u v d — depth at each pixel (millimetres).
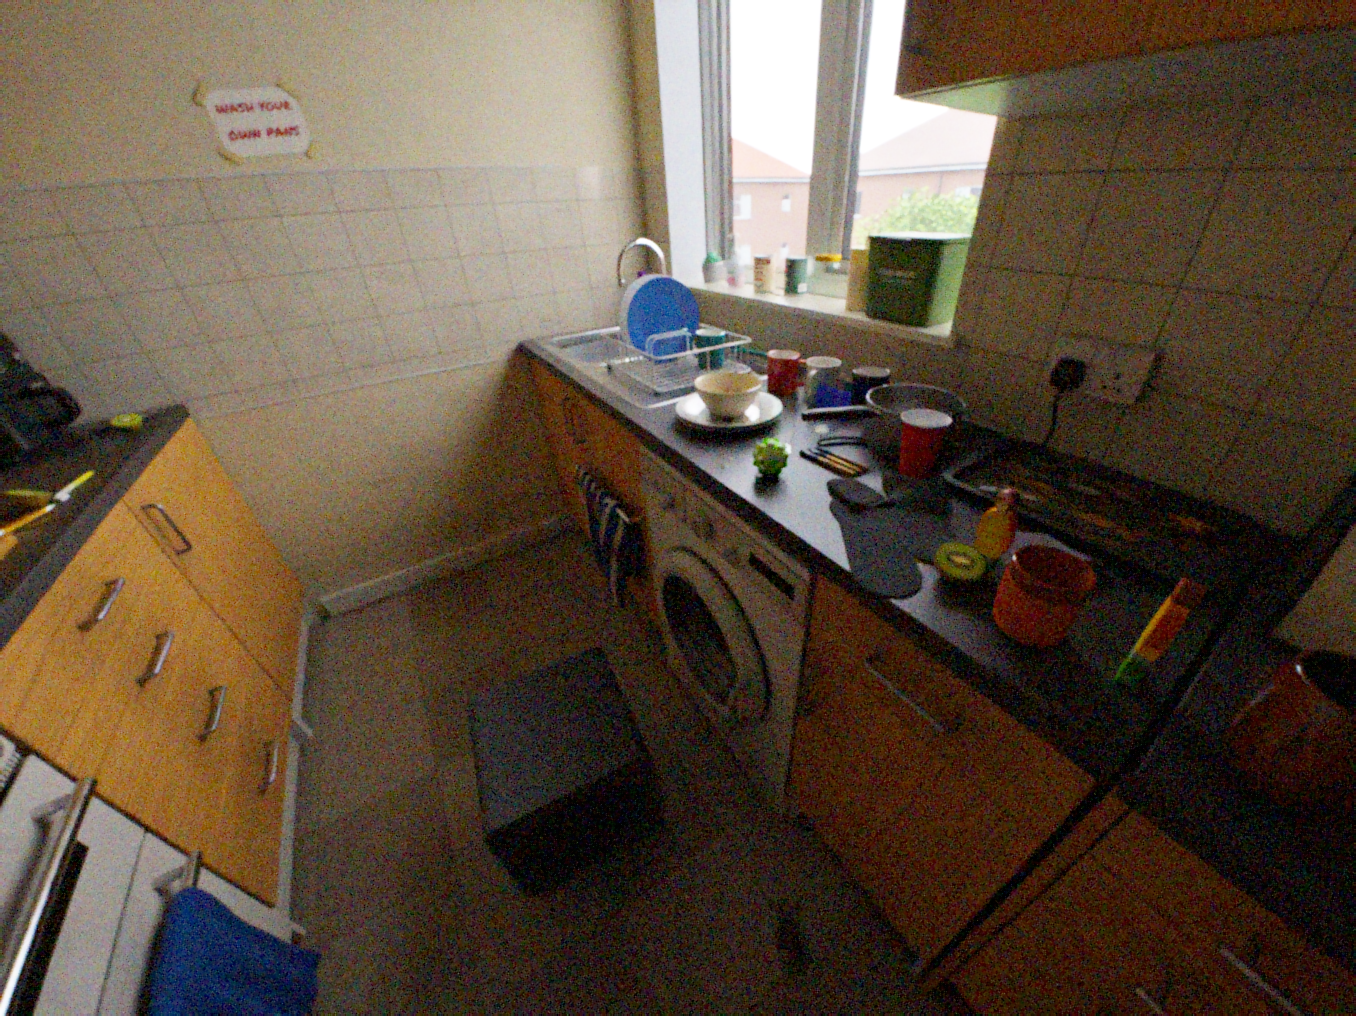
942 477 816
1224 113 567
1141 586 572
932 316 1042
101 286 1140
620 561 1418
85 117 1003
